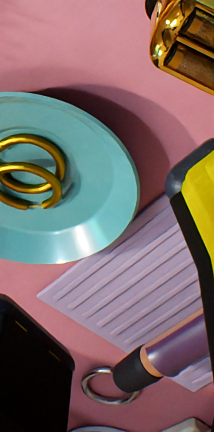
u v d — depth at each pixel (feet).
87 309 1.596
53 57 1.289
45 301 1.604
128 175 1.316
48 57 1.291
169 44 0.831
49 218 1.444
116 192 1.367
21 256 1.464
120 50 1.259
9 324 0.496
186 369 1.645
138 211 1.439
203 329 1.387
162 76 1.271
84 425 1.844
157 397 1.736
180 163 0.462
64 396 0.497
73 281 1.552
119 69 1.279
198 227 0.420
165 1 0.848
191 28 0.820
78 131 1.319
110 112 1.329
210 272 0.388
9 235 1.469
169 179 0.463
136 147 1.360
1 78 1.330
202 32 0.824
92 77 1.297
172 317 1.566
